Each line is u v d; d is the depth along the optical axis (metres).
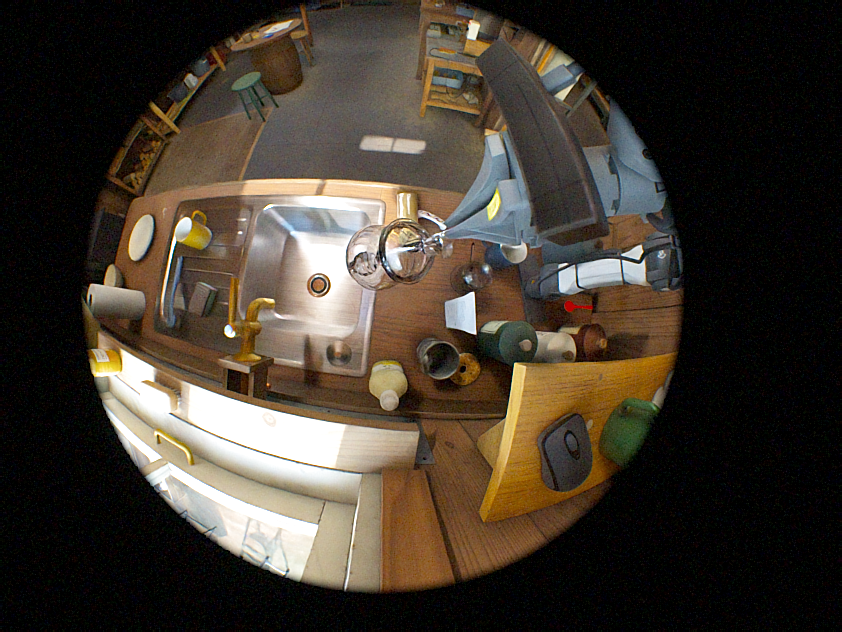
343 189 0.581
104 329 0.439
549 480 0.130
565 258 0.476
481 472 0.242
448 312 0.469
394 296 0.545
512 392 0.177
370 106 1.658
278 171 1.572
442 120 1.637
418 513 0.159
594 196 0.054
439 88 1.450
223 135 1.647
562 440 0.135
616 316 0.469
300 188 0.582
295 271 0.726
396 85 1.702
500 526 0.136
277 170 1.573
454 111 1.656
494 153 0.117
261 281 0.633
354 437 0.244
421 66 1.549
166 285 0.553
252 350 0.345
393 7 2.124
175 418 0.241
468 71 1.098
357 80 1.716
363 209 0.571
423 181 1.553
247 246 0.559
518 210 0.113
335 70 1.748
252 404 0.250
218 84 1.805
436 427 0.388
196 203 0.580
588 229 0.060
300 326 0.614
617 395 0.159
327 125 1.629
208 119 1.697
